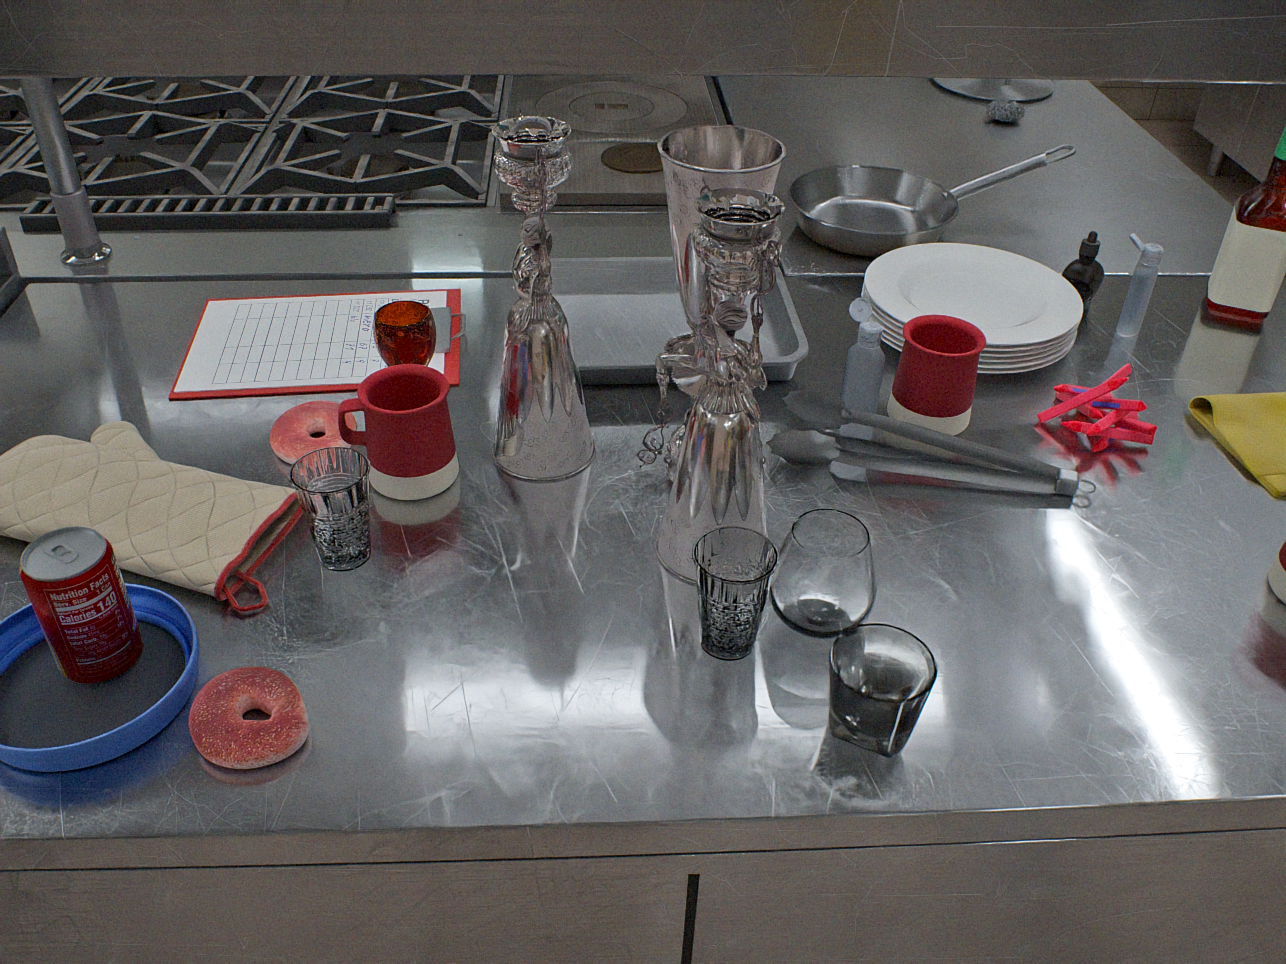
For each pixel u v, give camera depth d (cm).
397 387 109.5
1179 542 105.9
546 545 103.8
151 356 129.1
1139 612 98.1
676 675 91.1
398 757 83.9
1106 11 46.8
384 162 179.7
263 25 45.5
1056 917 95.4
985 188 161.1
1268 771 84.2
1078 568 102.6
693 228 93.5
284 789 81.3
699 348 103.6
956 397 116.0
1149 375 130.3
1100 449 117.4
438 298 140.6
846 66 47.8
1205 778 83.6
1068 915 95.3
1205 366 132.3
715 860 82.9
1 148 190.5
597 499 109.4
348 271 146.0
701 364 104.7
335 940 87.7
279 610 96.1
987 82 212.6
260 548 102.2
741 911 92.0
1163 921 96.9
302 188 169.2
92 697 87.0
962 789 82.5
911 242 150.9
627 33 46.5
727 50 47.1
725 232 81.9
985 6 46.5
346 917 85.8
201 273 144.9
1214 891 94.5
